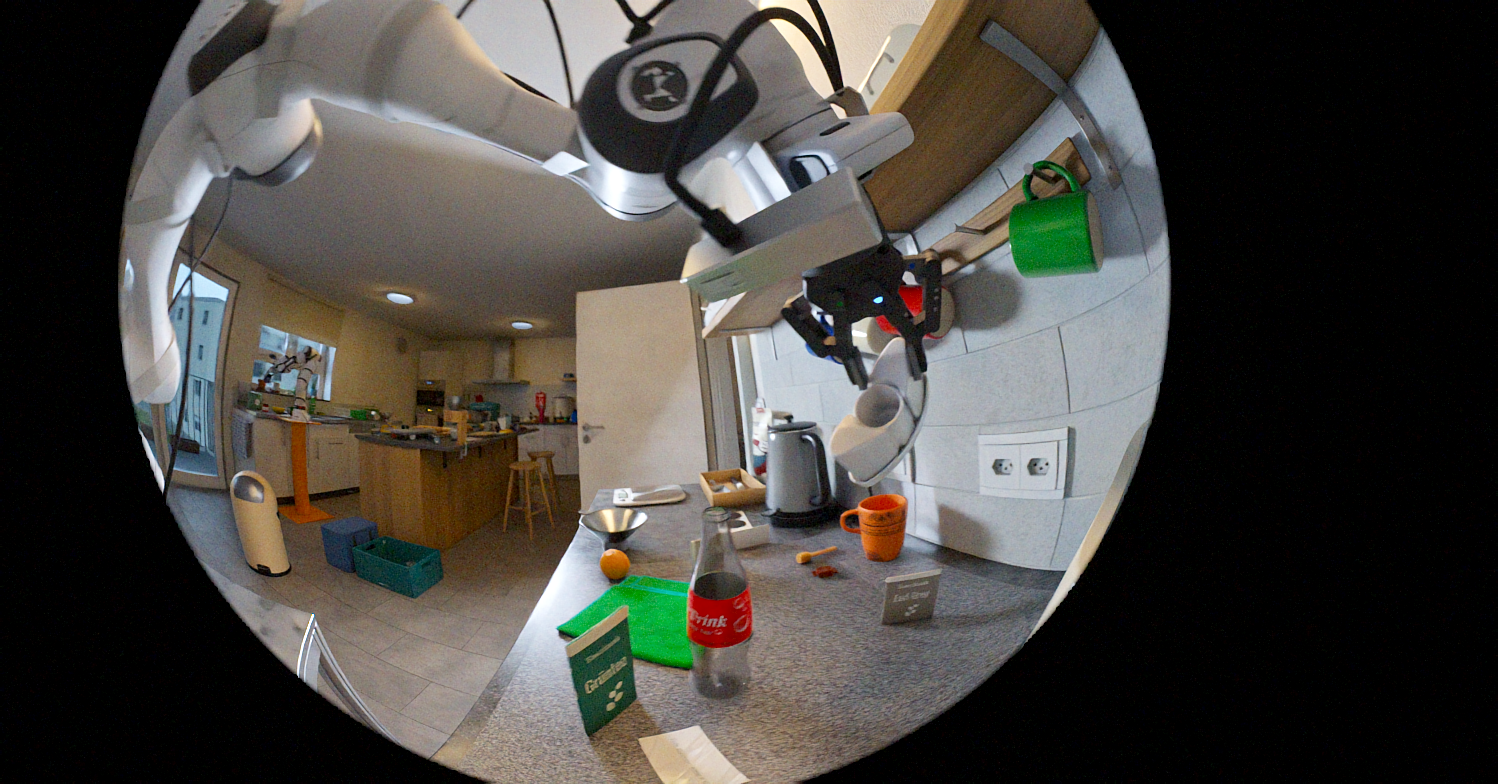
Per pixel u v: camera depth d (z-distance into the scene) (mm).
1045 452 163
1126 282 81
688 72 159
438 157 1427
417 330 4828
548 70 1081
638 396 2106
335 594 783
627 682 159
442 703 379
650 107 161
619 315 2328
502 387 5423
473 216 1962
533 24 894
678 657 213
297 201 1459
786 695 129
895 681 88
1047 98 143
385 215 1806
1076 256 127
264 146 165
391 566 1137
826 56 153
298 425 1808
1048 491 139
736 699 140
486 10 809
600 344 2278
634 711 136
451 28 188
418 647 681
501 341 5468
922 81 182
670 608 317
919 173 295
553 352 5669
